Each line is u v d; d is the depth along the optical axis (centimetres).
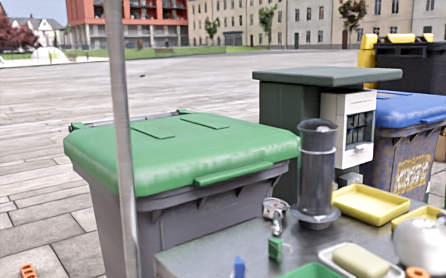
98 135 98.5
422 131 147.1
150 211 81.7
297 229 71.8
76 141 98.7
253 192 98.0
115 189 75.3
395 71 117.1
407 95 154.4
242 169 85.0
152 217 81.1
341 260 57.8
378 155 139.5
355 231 70.6
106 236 103.5
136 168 74.8
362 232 70.2
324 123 67.7
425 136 149.6
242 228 72.7
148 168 75.5
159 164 77.2
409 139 142.8
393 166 140.4
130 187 61.8
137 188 73.8
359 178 129.1
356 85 126.5
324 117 116.7
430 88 383.8
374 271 54.2
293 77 112.4
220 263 61.2
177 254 64.1
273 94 122.4
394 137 135.8
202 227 90.8
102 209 101.0
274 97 122.2
